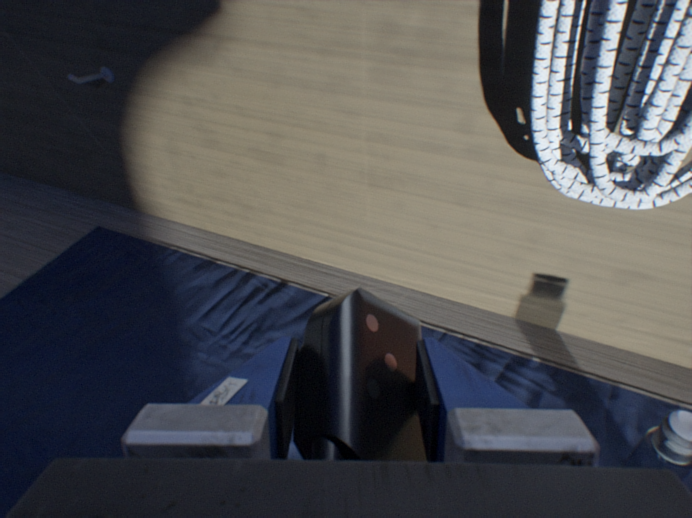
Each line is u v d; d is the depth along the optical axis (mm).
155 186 690
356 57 451
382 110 473
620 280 479
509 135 437
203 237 693
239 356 534
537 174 448
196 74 539
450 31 404
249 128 555
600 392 490
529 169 448
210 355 536
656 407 477
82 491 81
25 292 618
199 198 666
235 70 515
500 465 85
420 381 138
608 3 282
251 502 78
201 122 580
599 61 300
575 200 448
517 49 392
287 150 552
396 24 419
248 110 540
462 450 93
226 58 510
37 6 575
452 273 562
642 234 442
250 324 568
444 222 523
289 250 655
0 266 658
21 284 629
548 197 457
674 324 485
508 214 485
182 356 536
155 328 568
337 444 126
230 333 559
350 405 130
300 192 583
